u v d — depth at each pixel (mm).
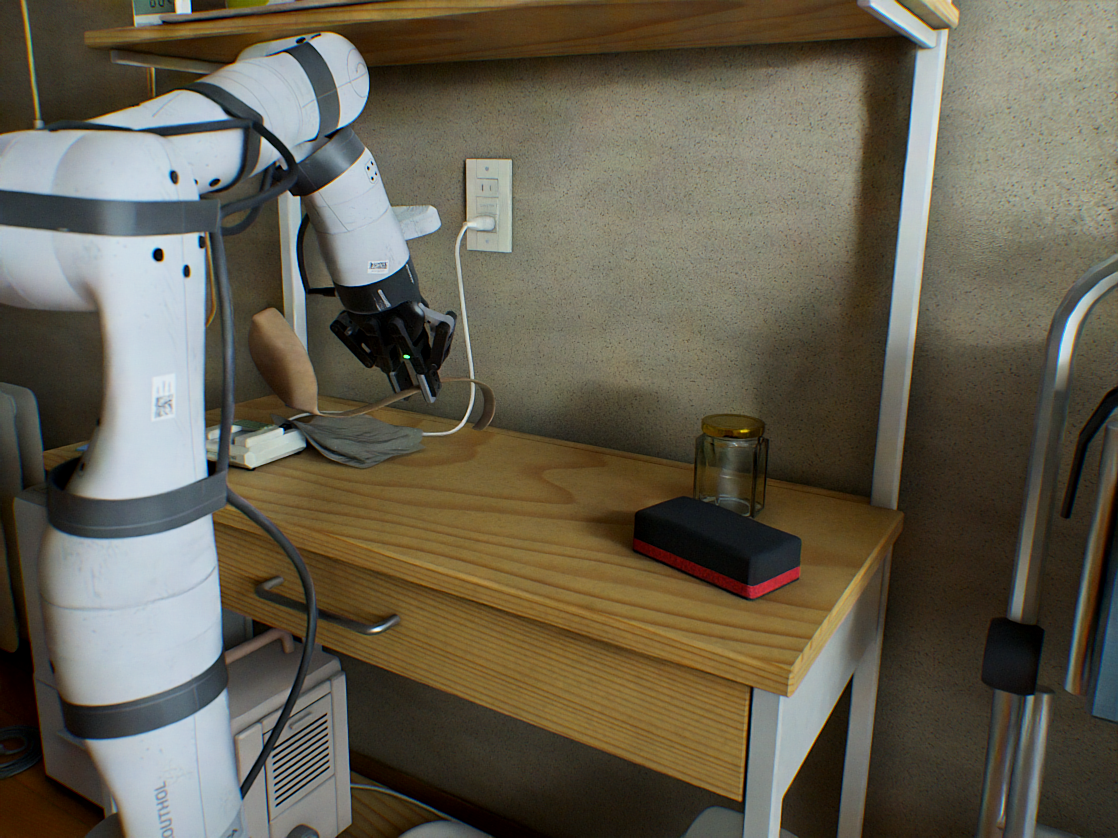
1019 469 951
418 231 861
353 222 782
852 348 1016
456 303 1291
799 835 1169
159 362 465
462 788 1472
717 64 1034
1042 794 1002
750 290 1064
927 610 1029
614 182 1128
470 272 1268
